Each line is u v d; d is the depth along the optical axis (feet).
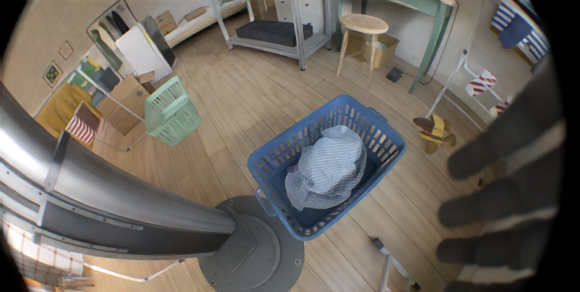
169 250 1.028
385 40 3.785
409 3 1.738
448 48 2.336
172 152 3.506
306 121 2.280
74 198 0.331
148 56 4.908
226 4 6.965
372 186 1.599
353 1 3.851
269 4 5.231
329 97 3.458
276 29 4.196
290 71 4.199
